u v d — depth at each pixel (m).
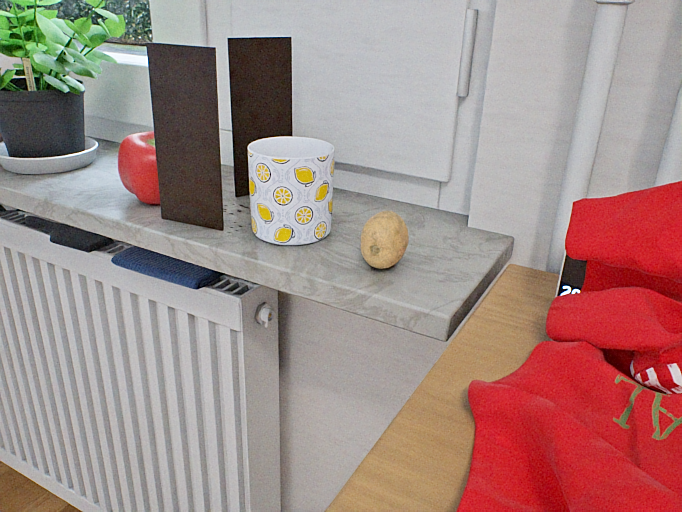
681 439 0.300
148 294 0.754
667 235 0.359
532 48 0.525
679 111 0.447
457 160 0.628
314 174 0.528
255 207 0.551
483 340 0.423
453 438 0.330
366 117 0.649
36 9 0.721
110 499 1.025
